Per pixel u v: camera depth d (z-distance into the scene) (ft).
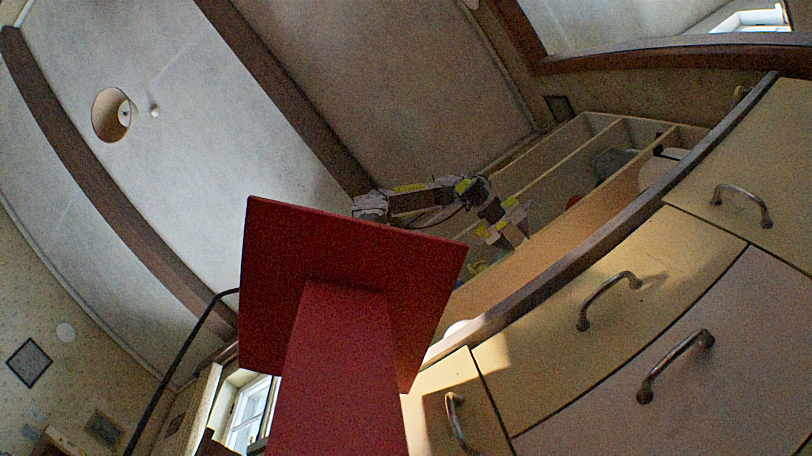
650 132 3.405
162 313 7.797
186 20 5.177
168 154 6.264
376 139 6.899
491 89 6.760
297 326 0.974
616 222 1.619
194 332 1.004
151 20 4.970
